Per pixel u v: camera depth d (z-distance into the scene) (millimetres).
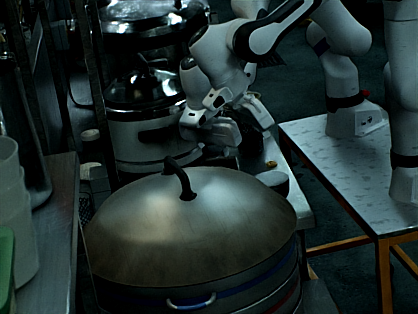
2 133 1104
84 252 1422
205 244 1734
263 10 2568
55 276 1025
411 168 2474
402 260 3254
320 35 2920
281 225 1832
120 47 3032
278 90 5762
